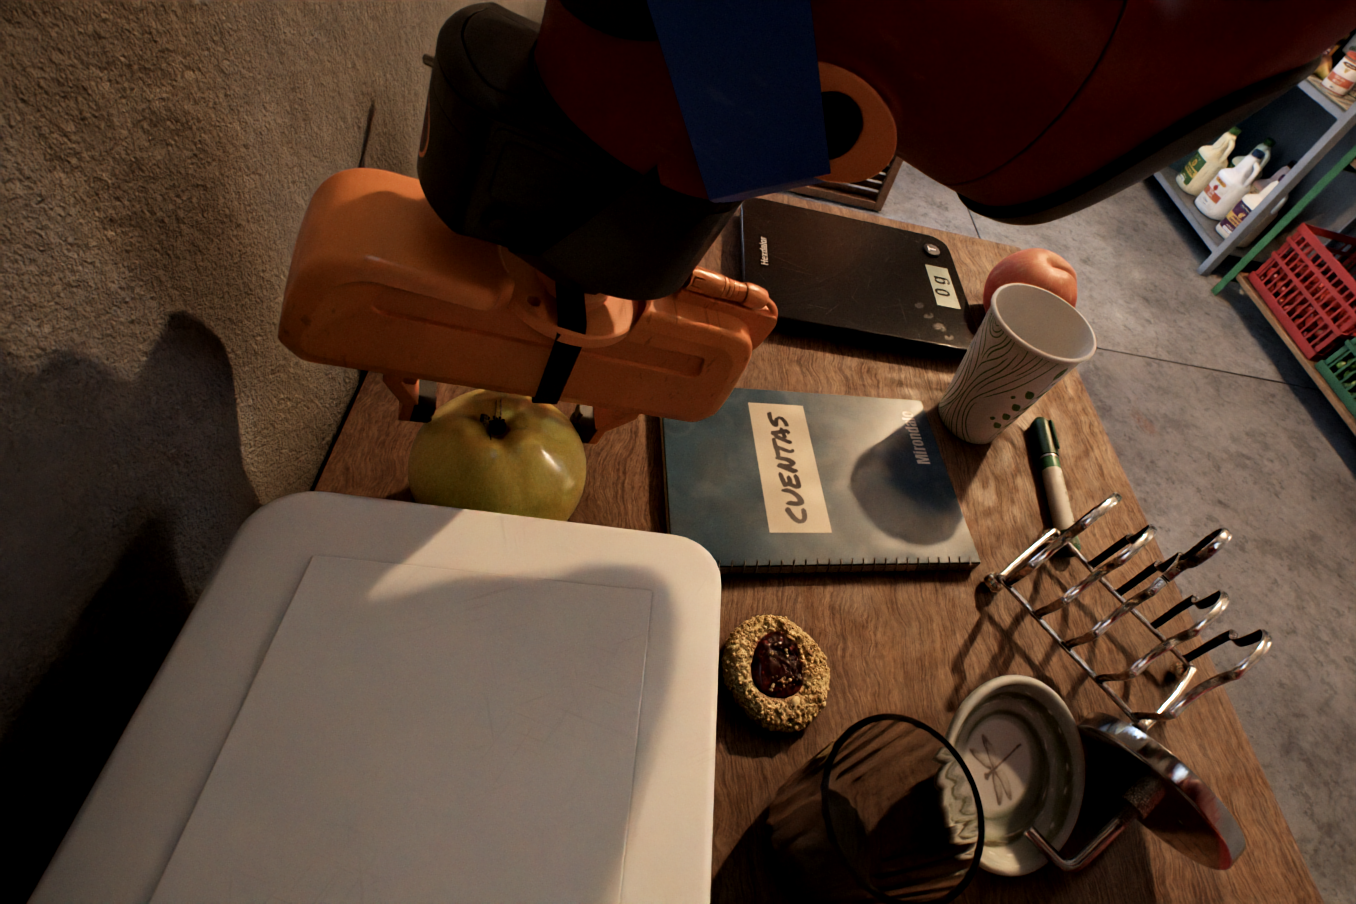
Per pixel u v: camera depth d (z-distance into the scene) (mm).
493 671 221
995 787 344
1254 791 399
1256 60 187
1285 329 2449
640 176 202
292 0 287
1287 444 2205
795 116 182
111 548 221
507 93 189
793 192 2355
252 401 295
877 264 610
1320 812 1386
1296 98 2969
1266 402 2333
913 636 402
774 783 330
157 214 223
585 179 204
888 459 472
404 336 264
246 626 211
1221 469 2024
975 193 232
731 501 414
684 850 205
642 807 209
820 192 2338
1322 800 1405
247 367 288
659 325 293
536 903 187
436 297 238
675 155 195
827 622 393
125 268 212
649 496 413
